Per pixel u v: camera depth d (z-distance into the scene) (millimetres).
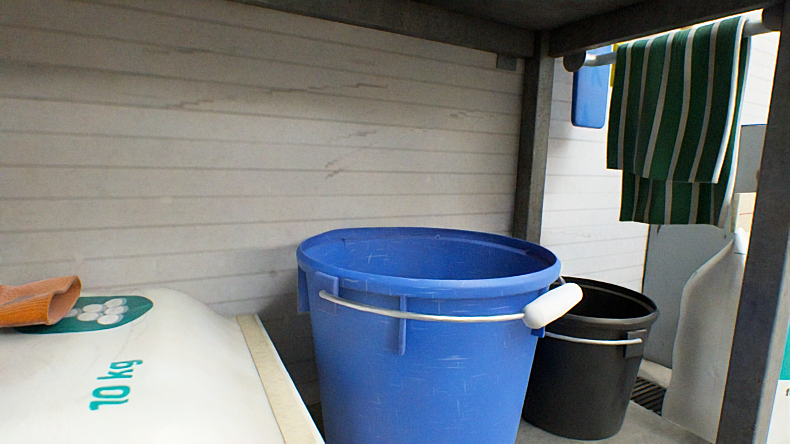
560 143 775
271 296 557
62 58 419
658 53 563
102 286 464
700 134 527
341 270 317
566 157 788
